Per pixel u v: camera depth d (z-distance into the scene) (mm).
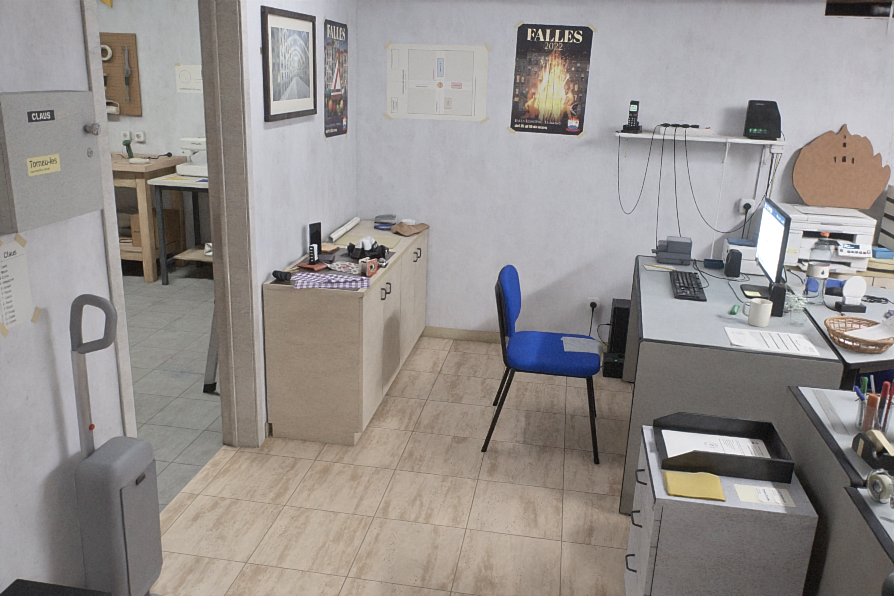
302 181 3647
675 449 2180
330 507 2925
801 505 1935
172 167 5888
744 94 4099
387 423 3625
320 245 3745
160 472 3122
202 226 6133
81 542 1984
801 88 4046
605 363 4246
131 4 5703
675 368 2737
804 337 2831
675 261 3838
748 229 4289
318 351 3288
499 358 4492
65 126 1794
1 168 1630
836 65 3987
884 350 2682
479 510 2945
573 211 4429
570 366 3255
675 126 4086
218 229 3071
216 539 2703
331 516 2867
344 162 4306
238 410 3303
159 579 2486
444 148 4445
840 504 1813
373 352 3448
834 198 4084
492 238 4554
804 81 4034
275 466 3203
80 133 1851
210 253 5742
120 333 2203
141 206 5537
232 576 2514
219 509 2883
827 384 2631
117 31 5781
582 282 4543
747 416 2727
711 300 3256
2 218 1665
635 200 4354
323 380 3325
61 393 1978
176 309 5126
